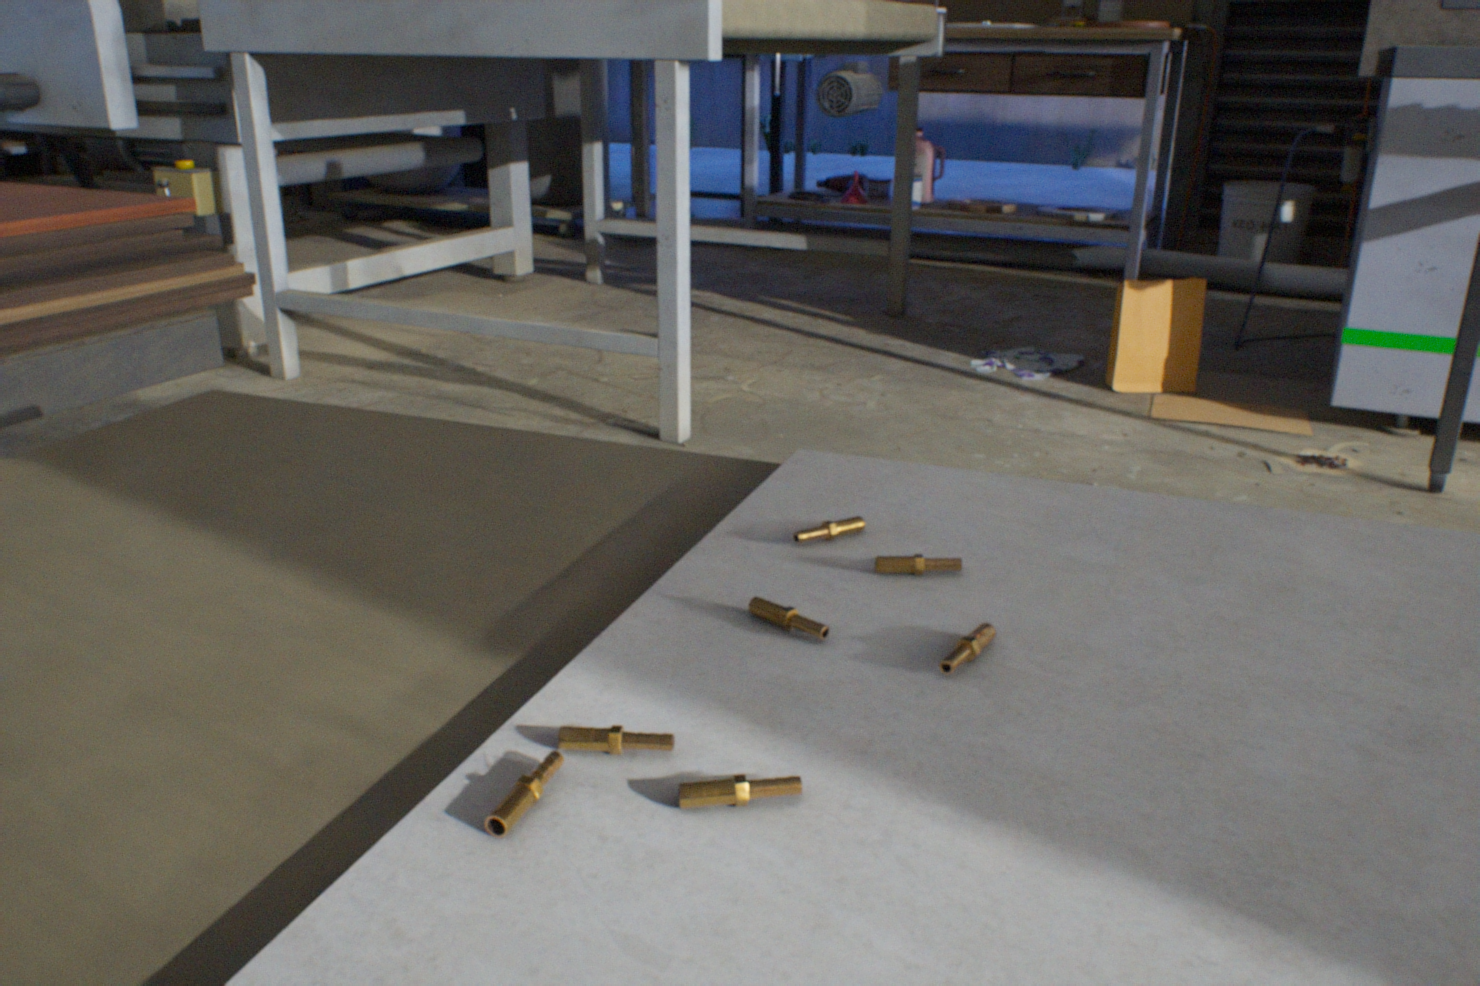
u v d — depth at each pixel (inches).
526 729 27.31
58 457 46.74
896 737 27.15
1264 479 94.38
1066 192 277.04
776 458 97.96
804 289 165.10
